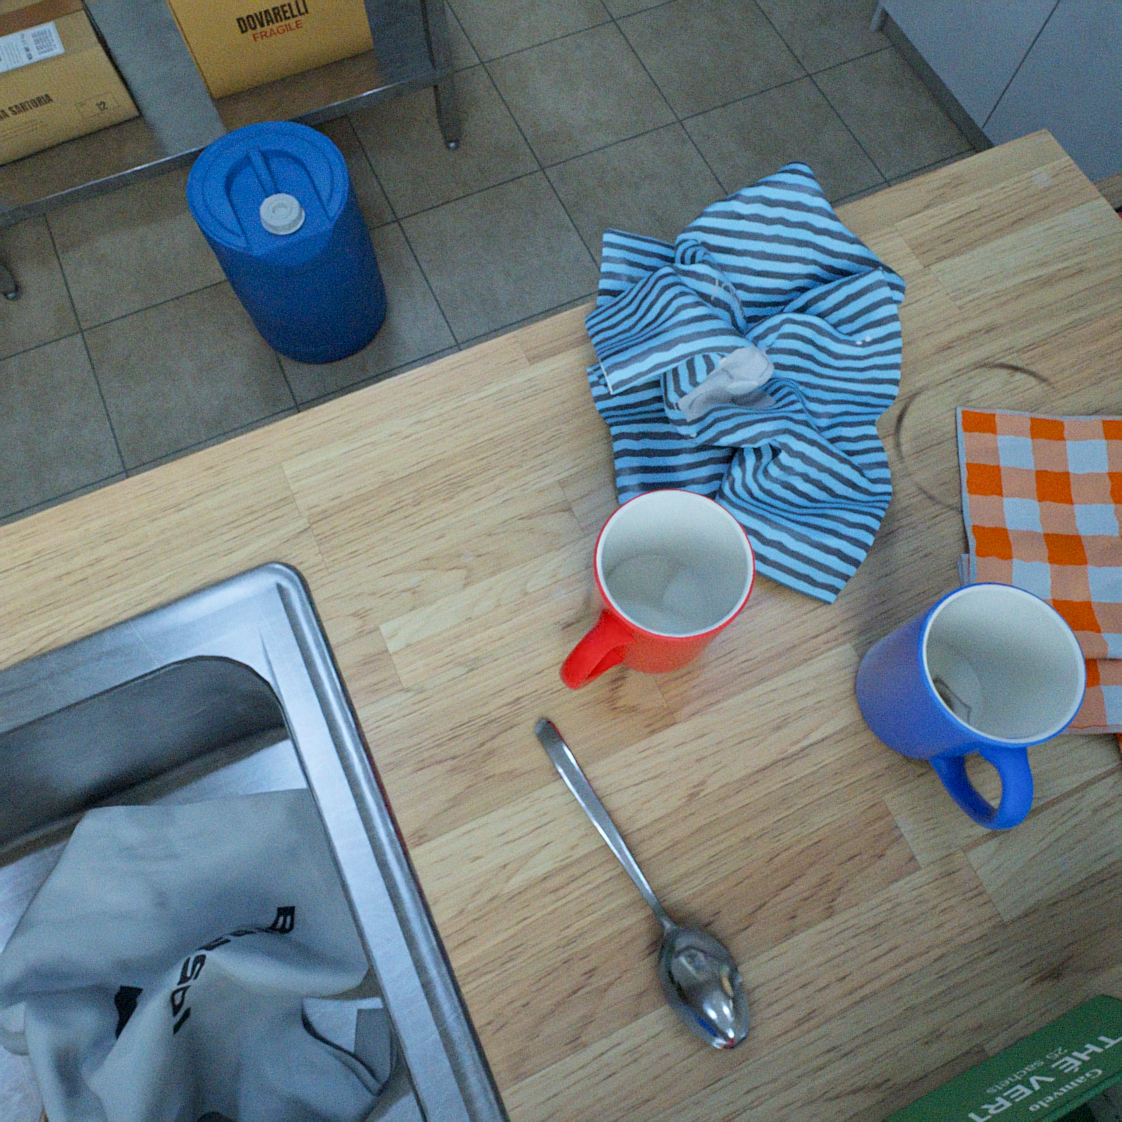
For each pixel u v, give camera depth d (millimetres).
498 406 538
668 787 461
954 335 561
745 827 455
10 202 1459
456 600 495
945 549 510
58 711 469
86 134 1509
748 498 497
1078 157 1521
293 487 517
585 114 1804
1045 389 548
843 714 476
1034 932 439
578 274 1666
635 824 454
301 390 1570
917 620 410
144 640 482
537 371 547
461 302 1640
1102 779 466
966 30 1635
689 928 425
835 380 533
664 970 422
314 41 1525
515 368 547
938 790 462
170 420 1545
